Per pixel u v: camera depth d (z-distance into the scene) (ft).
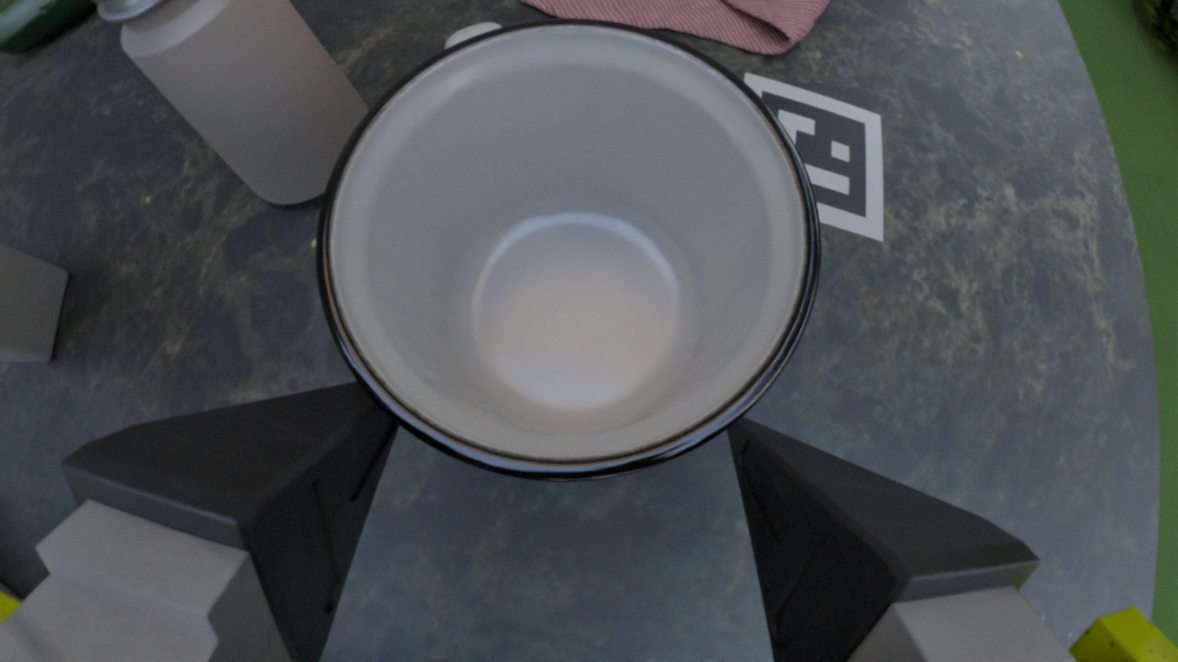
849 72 0.606
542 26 0.294
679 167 0.385
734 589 0.439
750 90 0.282
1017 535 0.444
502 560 0.445
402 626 0.424
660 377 0.471
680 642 0.425
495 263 0.502
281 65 0.373
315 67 0.419
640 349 0.481
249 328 0.501
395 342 0.275
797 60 0.608
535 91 0.341
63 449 0.453
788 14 0.581
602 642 0.425
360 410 0.232
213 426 0.172
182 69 0.306
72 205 0.548
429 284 0.410
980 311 0.516
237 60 0.332
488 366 0.475
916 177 0.563
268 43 0.349
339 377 0.489
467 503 0.459
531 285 0.497
